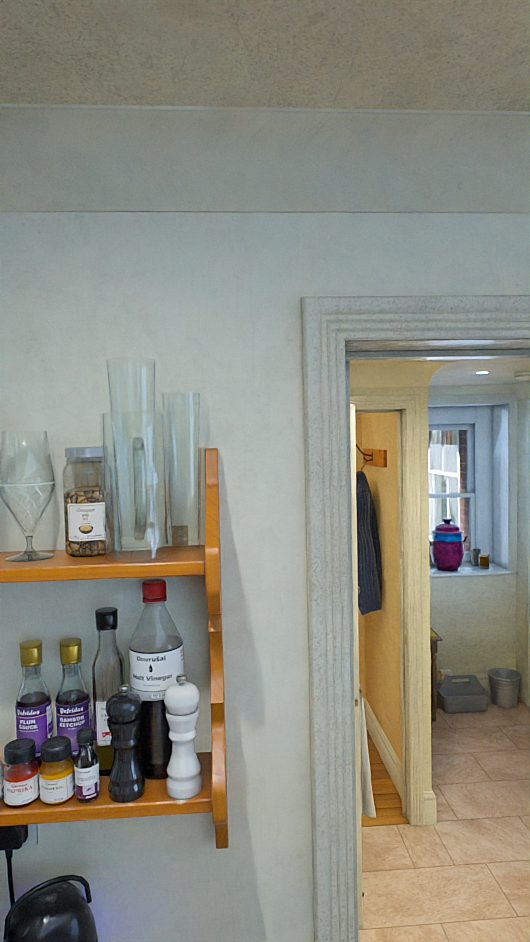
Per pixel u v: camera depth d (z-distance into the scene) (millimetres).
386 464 3277
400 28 655
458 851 2715
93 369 906
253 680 947
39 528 912
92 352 904
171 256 906
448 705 4037
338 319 912
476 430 4482
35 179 873
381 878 2561
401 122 839
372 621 3710
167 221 903
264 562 939
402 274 932
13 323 894
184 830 952
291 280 920
